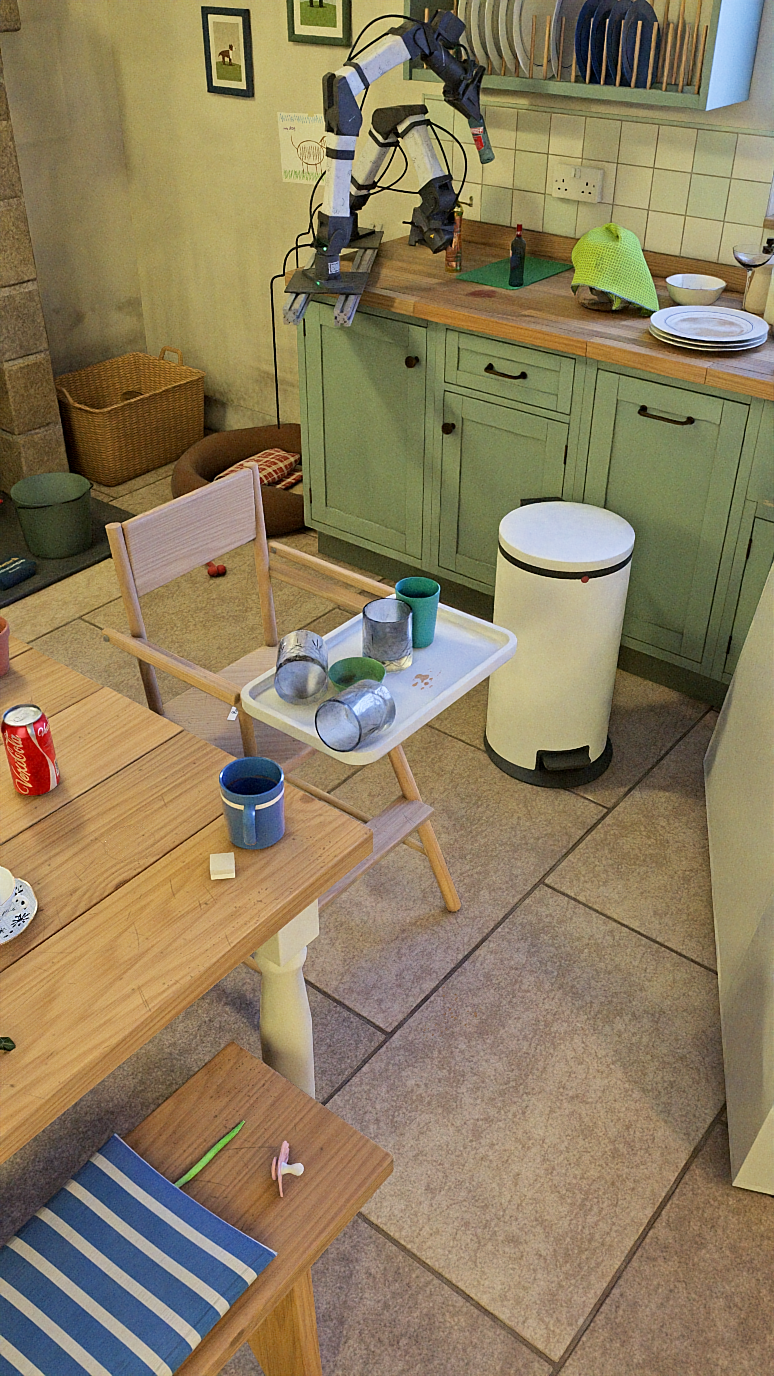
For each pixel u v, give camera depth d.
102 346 4.504
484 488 3.134
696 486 2.725
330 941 2.346
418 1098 2.037
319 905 2.004
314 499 3.571
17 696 1.755
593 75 2.880
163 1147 1.452
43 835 1.493
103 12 3.999
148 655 1.869
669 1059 2.107
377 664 1.802
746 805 2.271
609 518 2.610
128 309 4.541
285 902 1.394
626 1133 1.980
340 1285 1.760
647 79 2.744
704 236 3.038
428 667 1.854
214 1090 1.522
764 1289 1.757
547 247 3.325
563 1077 2.074
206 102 3.911
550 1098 2.037
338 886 2.042
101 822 1.514
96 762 1.620
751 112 2.835
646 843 2.594
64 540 3.640
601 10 2.769
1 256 3.566
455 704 3.045
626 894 2.459
